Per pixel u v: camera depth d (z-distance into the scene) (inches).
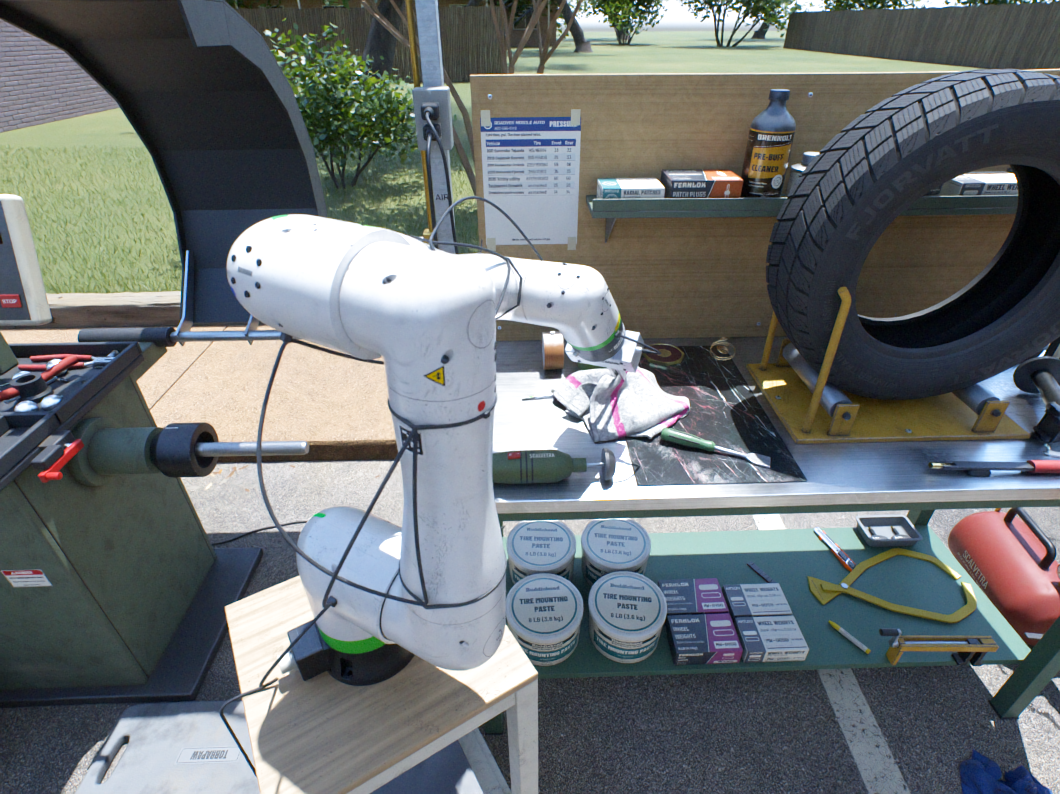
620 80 46.46
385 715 31.30
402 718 31.16
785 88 47.10
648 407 46.06
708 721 60.49
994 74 35.07
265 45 53.01
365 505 87.86
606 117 47.96
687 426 46.70
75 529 53.25
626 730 59.77
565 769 56.66
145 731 58.66
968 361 43.75
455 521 22.77
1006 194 47.48
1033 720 60.51
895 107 36.45
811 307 40.32
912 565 67.86
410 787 46.68
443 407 19.92
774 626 58.99
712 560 68.77
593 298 33.84
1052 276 40.36
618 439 45.48
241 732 58.51
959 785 55.40
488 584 24.88
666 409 46.38
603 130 48.51
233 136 63.27
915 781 55.66
